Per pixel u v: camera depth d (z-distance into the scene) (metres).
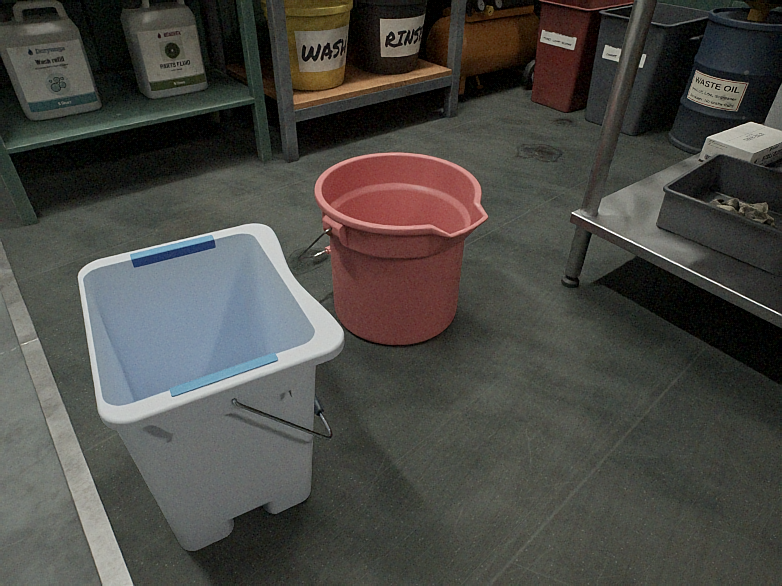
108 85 1.784
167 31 1.606
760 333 1.186
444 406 1.006
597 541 0.806
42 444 0.921
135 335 0.837
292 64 1.802
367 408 0.999
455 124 2.155
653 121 2.120
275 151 1.913
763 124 1.560
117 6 1.807
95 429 0.950
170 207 1.581
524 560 0.781
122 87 1.771
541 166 1.855
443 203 1.178
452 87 2.134
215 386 0.586
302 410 0.709
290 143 1.804
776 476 0.900
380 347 1.128
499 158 1.901
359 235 0.964
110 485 0.864
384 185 1.206
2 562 0.763
